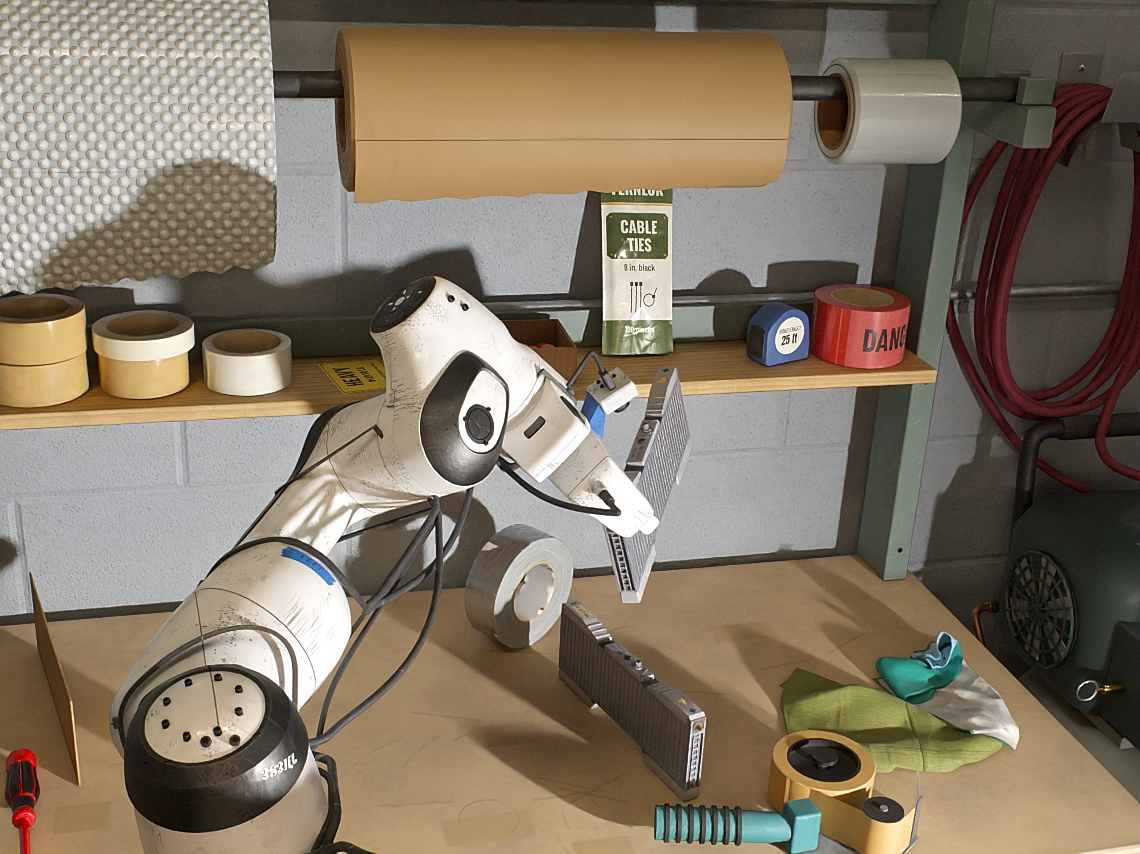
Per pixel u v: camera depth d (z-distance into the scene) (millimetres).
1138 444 2137
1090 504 1901
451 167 1386
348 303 1739
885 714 1623
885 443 1930
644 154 1430
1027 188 1810
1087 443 2112
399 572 1057
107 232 1269
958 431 2044
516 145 1392
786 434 1972
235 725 776
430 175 1386
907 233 1838
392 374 1132
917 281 1820
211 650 901
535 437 1187
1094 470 2135
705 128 1435
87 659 1686
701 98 1427
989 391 2031
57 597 1790
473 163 1389
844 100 1541
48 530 1753
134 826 1408
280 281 1707
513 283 1784
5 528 1739
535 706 1639
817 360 1788
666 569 2008
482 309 1176
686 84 1423
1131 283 1956
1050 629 1840
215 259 1317
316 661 949
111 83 1220
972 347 1994
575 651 1647
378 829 1422
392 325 1135
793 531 2038
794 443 1981
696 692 1682
